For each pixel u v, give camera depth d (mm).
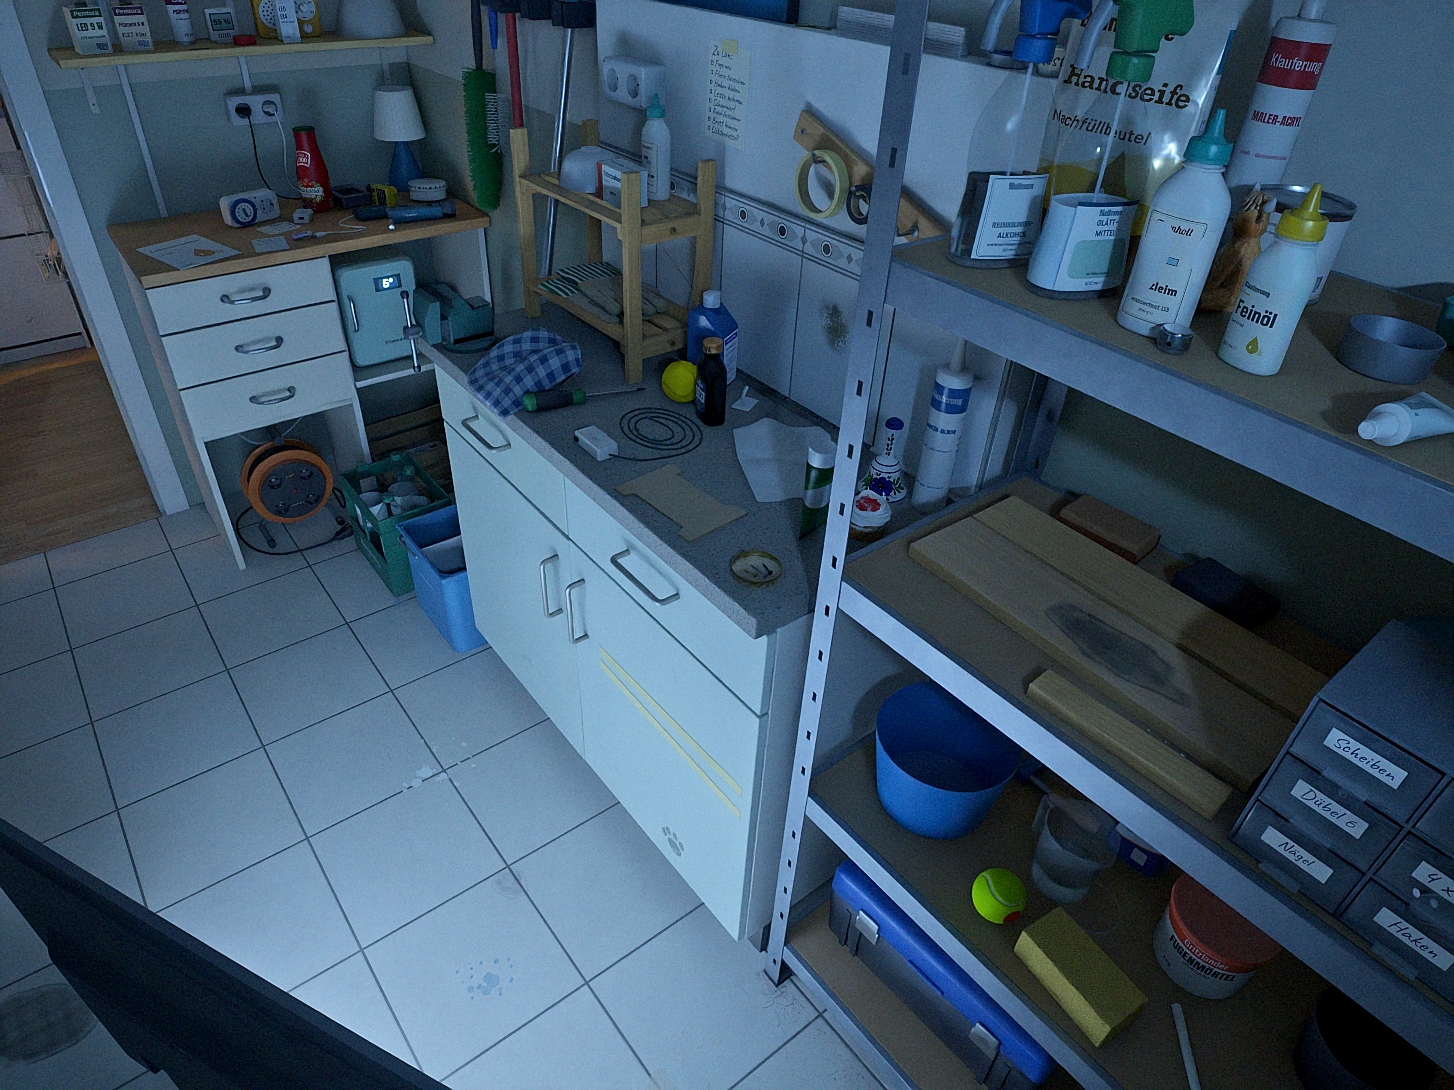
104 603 2343
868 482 1322
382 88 2455
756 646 1160
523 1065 1478
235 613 2339
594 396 1540
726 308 1613
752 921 1552
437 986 1578
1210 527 1106
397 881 1740
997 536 1106
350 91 2438
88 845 1761
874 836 1235
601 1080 1466
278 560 2527
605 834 1854
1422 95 794
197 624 2297
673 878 1779
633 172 1380
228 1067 1104
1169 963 1078
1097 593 1026
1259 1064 1003
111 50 1941
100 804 1840
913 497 1307
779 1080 1480
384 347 2480
